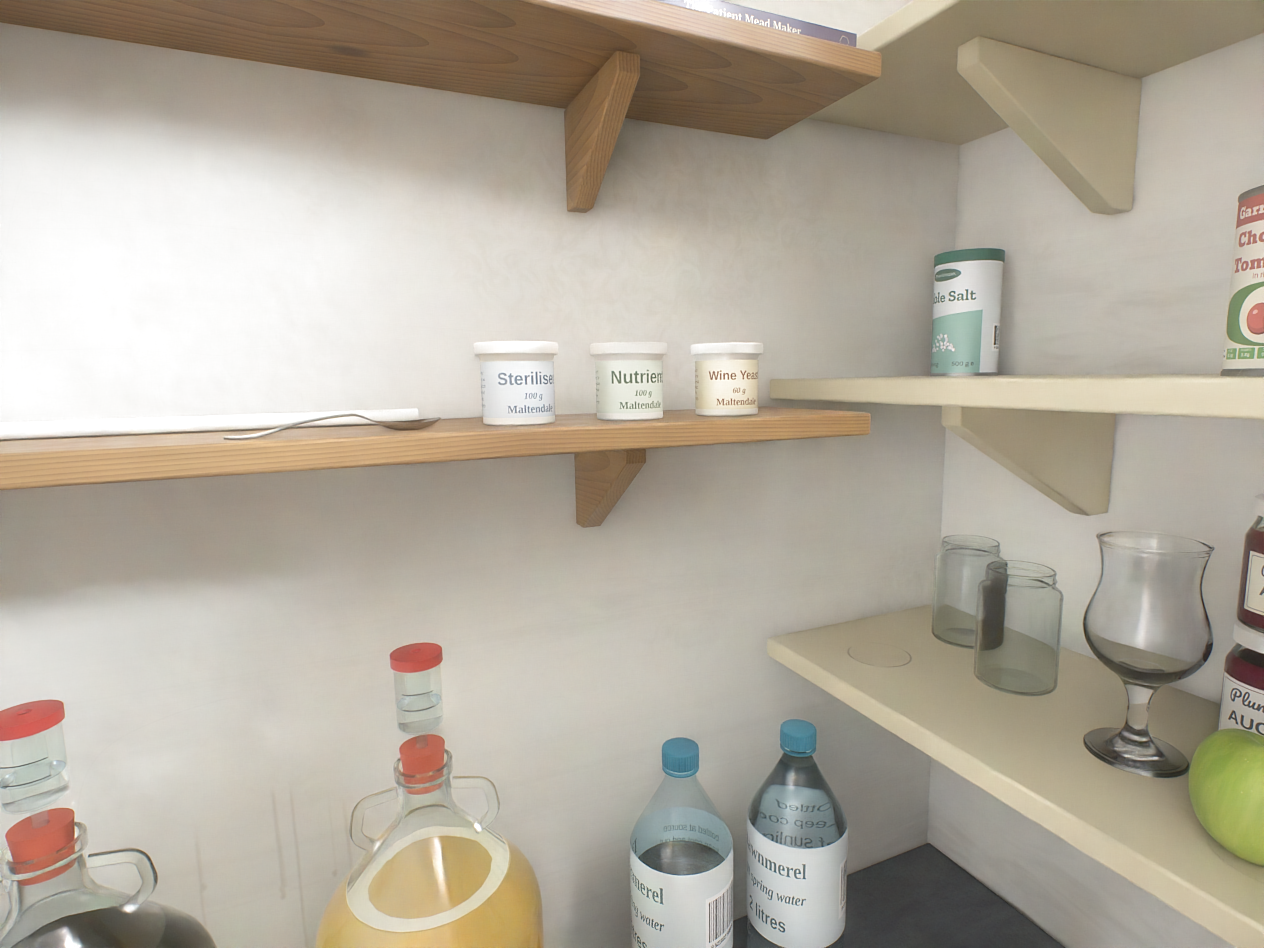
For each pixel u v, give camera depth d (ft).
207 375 1.790
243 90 1.747
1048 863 2.642
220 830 1.934
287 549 1.920
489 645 2.199
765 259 2.449
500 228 2.054
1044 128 1.982
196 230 1.742
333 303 1.892
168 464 1.304
